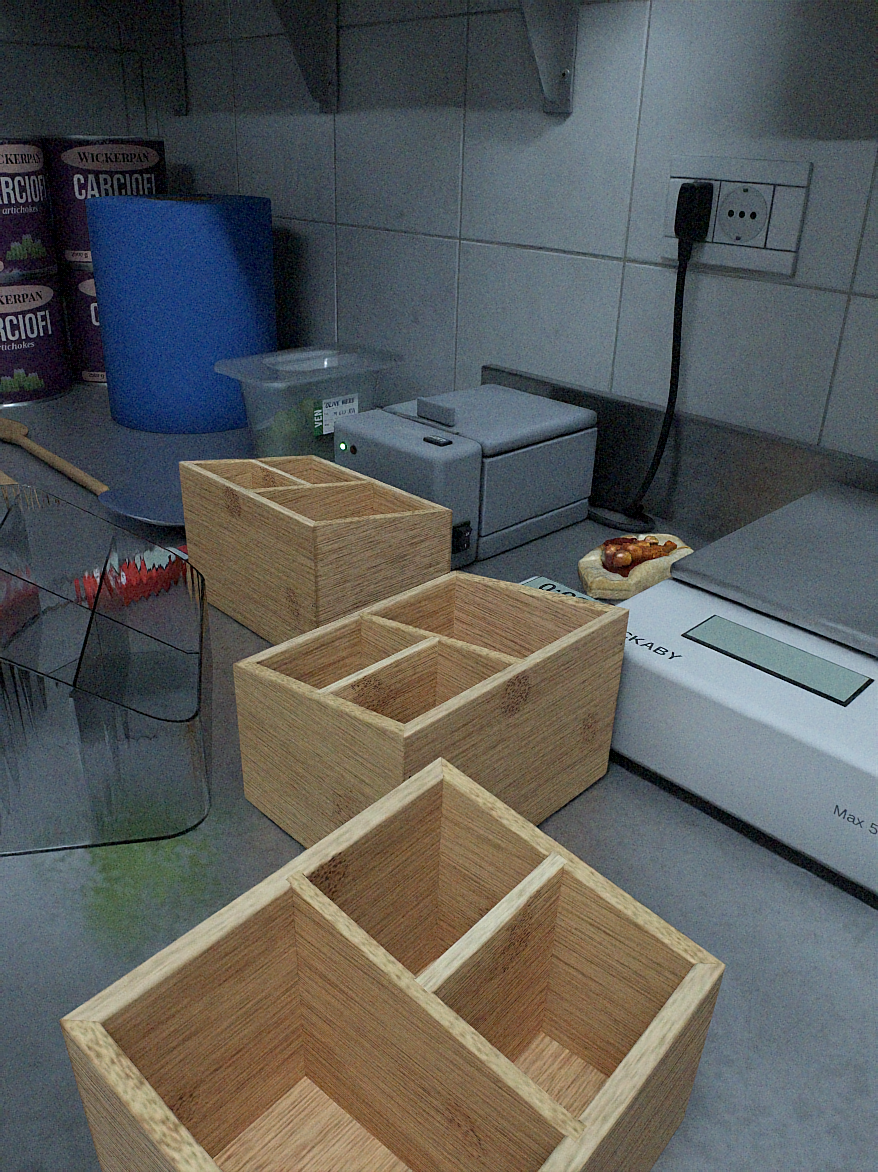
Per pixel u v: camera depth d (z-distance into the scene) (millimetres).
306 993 285
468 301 919
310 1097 300
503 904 273
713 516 751
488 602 487
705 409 761
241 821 434
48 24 1125
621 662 441
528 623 471
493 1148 242
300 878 269
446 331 954
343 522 527
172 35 1137
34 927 370
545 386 840
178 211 888
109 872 400
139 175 1079
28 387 1073
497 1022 290
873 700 413
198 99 1152
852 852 388
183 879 398
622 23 709
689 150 701
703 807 453
